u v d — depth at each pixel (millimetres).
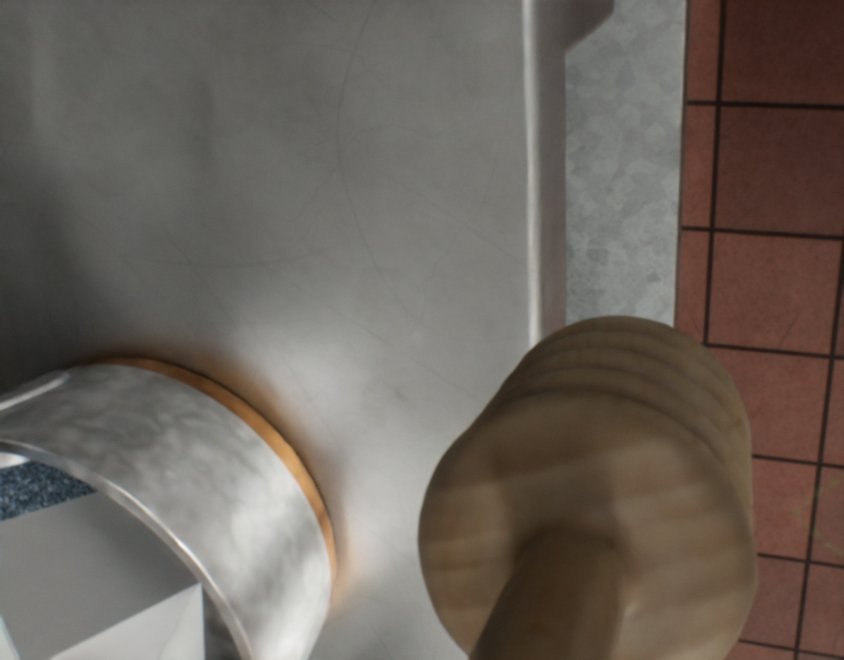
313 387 388
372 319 367
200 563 330
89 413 358
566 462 59
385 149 339
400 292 358
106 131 372
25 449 336
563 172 355
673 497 58
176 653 403
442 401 371
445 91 324
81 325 414
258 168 357
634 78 994
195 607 405
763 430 1326
